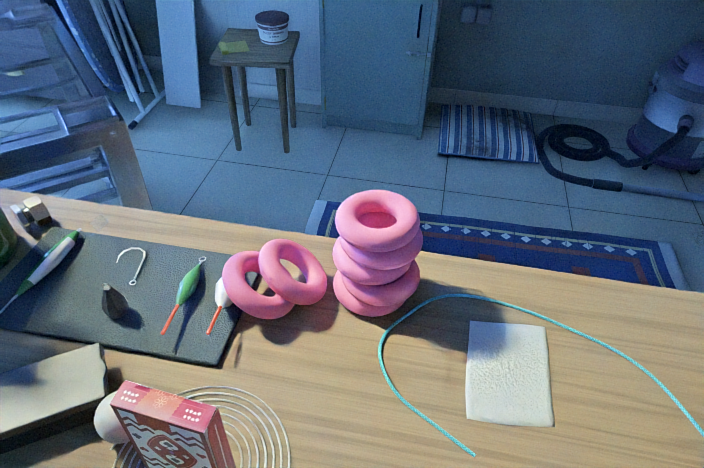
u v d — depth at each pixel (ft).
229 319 1.575
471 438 1.336
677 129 6.473
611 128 8.058
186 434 1.048
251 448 1.306
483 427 1.359
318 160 7.278
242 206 6.504
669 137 6.773
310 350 1.522
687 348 1.558
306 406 1.392
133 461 1.278
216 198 6.610
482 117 7.791
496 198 6.726
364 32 6.806
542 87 8.067
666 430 1.366
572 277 1.760
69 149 3.534
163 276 1.699
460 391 1.434
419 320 1.611
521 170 7.196
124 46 7.738
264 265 1.542
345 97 7.485
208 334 1.446
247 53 6.508
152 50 8.955
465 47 7.884
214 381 1.442
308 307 1.640
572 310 1.654
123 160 3.789
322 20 6.809
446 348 1.537
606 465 1.295
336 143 7.607
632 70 7.651
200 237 1.867
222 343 1.511
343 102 7.545
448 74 8.214
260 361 1.491
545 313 1.643
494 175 7.098
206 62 8.340
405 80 7.136
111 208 1.975
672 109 6.590
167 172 6.995
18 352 1.501
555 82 7.978
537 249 6.012
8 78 7.717
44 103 8.260
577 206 6.637
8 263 1.756
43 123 7.826
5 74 7.679
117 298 1.532
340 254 1.547
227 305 1.554
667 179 7.101
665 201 6.746
